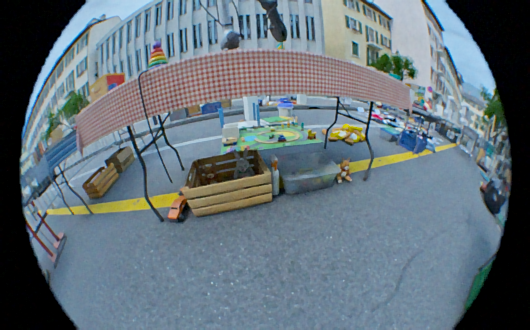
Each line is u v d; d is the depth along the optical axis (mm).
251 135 1828
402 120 3308
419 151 1262
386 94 487
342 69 403
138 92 296
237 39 417
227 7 332
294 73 391
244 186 702
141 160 582
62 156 304
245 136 1810
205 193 658
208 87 359
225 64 337
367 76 429
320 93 441
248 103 2316
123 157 1268
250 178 686
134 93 291
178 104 362
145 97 313
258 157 929
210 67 330
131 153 1449
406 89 488
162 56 331
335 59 379
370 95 478
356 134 1658
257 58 346
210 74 341
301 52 355
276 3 393
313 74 401
